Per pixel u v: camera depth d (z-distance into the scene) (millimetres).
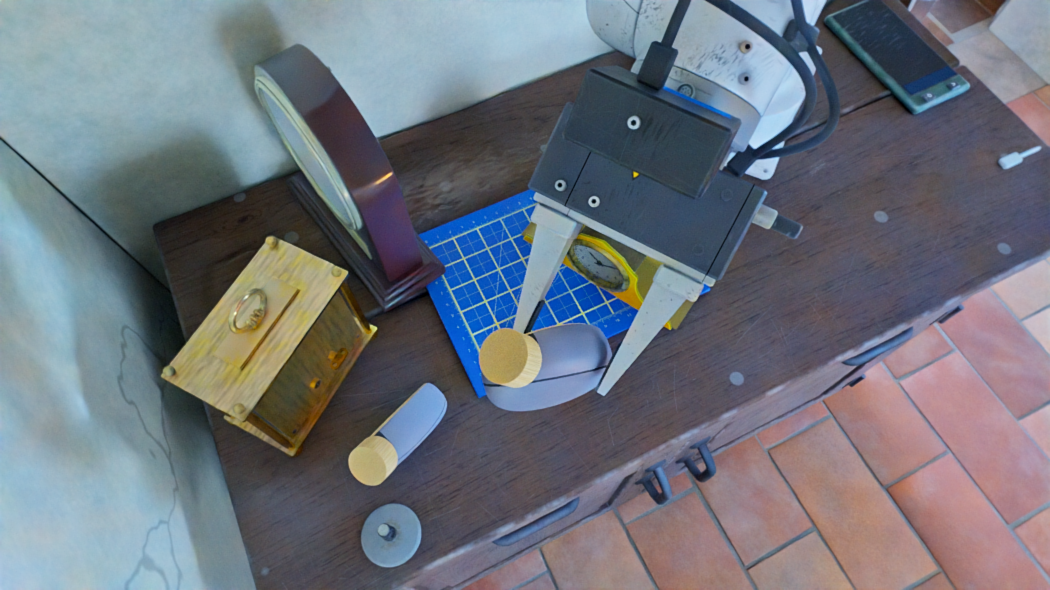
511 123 732
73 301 535
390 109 700
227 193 696
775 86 362
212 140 631
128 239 688
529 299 407
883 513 1246
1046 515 1244
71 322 517
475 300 635
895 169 706
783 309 636
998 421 1320
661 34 359
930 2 848
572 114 292
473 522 552
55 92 525
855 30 775
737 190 355
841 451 1295
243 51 568
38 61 500
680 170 283
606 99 285
